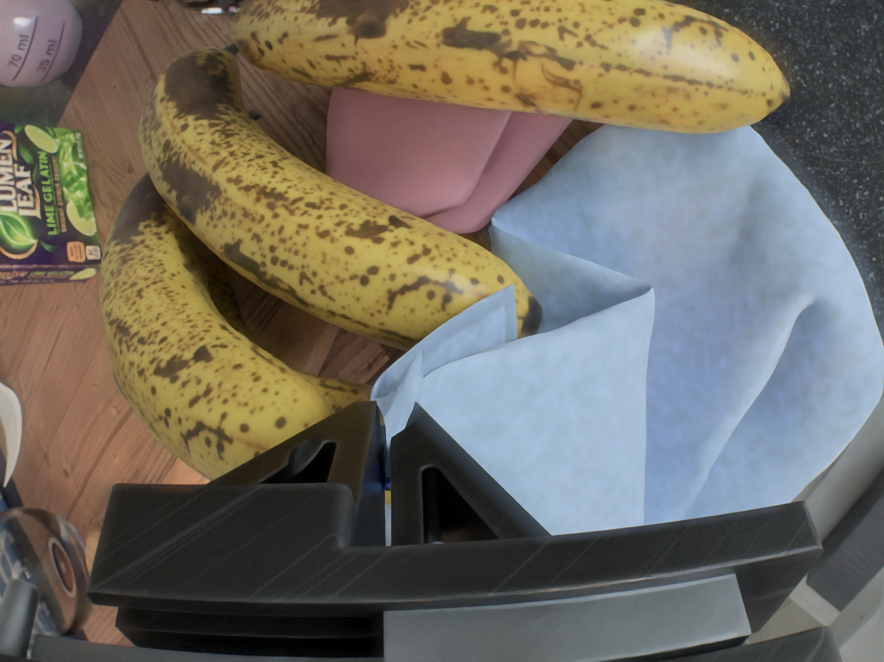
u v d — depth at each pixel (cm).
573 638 6.7
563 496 15.3
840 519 81.2
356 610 7.0
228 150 19.1
